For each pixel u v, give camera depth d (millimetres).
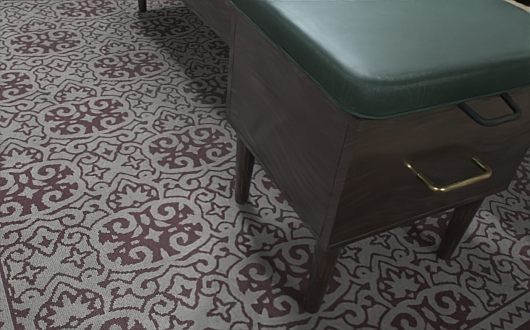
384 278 824
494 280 848
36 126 1034
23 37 1324
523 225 965
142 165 976
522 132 675
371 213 618
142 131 1062
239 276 794
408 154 577
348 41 527
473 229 940
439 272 848
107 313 716
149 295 747
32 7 1473
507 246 915
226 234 860
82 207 871
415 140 567
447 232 837
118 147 1011
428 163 610
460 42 556
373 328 747
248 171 868
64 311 711
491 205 1001
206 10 1089
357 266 837
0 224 821
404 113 503
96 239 819
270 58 641
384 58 504
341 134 535
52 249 793
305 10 581
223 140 1069
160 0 1621
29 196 877
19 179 907
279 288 784
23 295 723
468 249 898
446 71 509
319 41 528
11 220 830
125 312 720
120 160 980
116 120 1082
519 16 644
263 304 758
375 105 484
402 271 840
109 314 715
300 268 820
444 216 960
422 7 619
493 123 535
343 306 771
